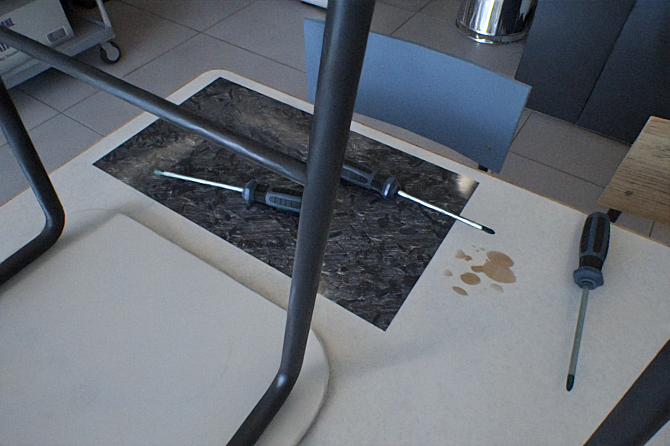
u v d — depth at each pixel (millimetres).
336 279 511
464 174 621
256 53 2234
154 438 393
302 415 406
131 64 2163
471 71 724
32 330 457
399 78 812
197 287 490
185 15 2478
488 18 2218
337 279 511
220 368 433
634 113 1710
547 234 555
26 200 586
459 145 827
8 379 425
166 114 282
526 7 2178
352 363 449
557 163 1738
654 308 490
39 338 451
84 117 1902
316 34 820
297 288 309
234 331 457
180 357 439
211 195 592
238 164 630
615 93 1703
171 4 2560
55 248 522
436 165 631
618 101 1715
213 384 423
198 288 489
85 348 445
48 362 435
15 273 490
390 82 827
